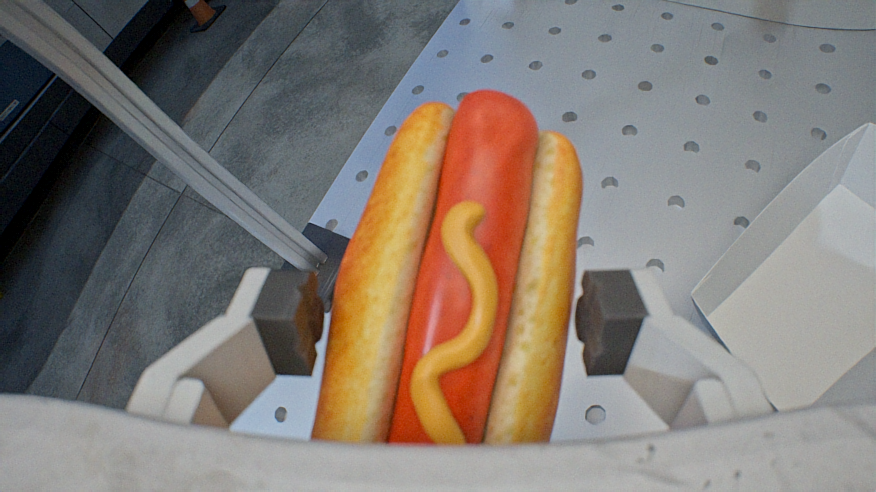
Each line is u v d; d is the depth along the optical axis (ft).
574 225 0.323
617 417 0.841
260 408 1.114
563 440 0.857
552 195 0.317
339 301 0.342
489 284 0.282
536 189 0.326
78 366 5.930
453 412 0.292
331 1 7.709
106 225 7.280
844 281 0.764
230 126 6.934
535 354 0.305
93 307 6.388
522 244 0.326
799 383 0.723
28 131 7.537
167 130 0.726
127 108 0.655
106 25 8.074
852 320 0.728
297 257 1.109
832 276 0.778
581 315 0.329
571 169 0.321
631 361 0.295
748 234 0.768
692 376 0.246
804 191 0.793
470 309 0.294
